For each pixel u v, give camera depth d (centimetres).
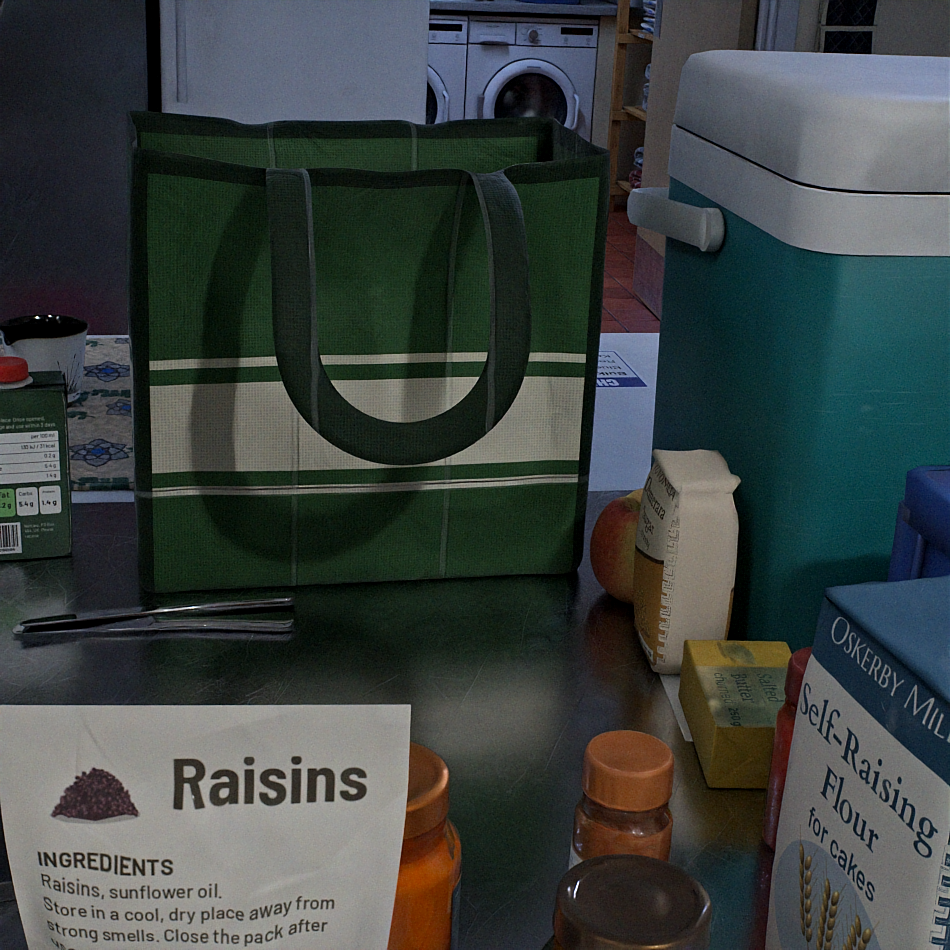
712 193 100.2
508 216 91.2
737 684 85.3
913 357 89.4
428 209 96.5
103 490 132.4
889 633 56.8
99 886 51.0
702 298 103.4
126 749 50.7
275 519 101.6
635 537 100.5
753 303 94.1
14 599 100.3
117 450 140.6
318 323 98.6
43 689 89.4
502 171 94.7
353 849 52.2
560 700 91.0
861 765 57.5
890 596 59.6
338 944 52.6
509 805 80.2
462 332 101.0
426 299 100.0
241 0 338.8
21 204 344.9
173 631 97.1
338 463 101.0
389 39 347.4
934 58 109.8
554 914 57.3
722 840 78.1
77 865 51.2
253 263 96.3
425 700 90.2
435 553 105.1
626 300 557.8
